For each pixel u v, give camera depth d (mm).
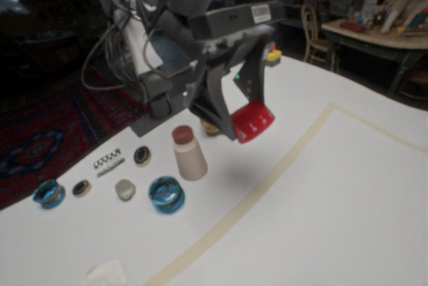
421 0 1485
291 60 800
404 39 1126
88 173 429
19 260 282
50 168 1450
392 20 1257
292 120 510
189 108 275
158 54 3274
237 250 293
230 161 429
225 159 434
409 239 255
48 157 1567
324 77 680
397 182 333
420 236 257
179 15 233
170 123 540
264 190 371
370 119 492
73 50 4119
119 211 352
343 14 2597
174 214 348
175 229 326
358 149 417
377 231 271
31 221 332
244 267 270
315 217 318
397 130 449
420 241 253
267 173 399
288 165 408
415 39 1095
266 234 308
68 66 4203
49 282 253
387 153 395
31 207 357
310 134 467
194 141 359
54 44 3495
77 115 2095
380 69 2486
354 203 322
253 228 319
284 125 498
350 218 302
